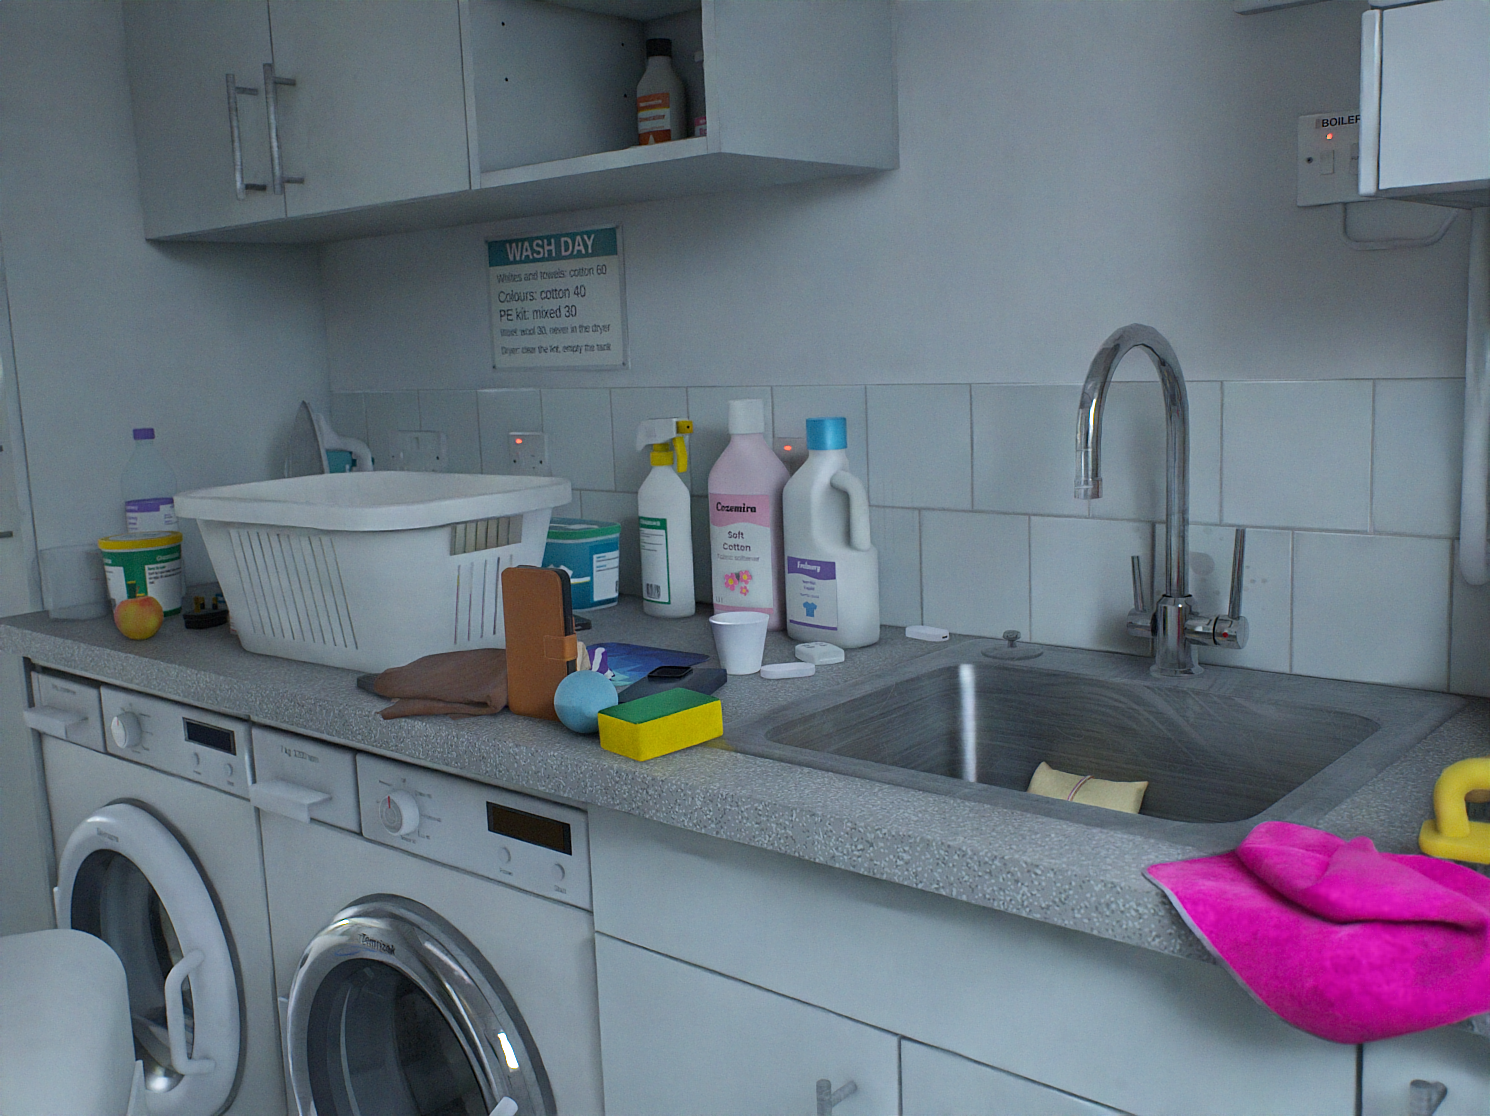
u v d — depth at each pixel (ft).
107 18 7.205
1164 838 3.360
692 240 6.366
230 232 7.148
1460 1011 2.611
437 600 5.339
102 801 6.739
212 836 6.088
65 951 3.192
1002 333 5.424
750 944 4.054
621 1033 4.475
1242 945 2.913
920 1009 3.689
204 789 6.076
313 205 6.382
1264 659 4.909
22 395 7.019
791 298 6.052
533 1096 4.769
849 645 5.518
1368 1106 2.960
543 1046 4.797
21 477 7.046
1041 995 3.443
